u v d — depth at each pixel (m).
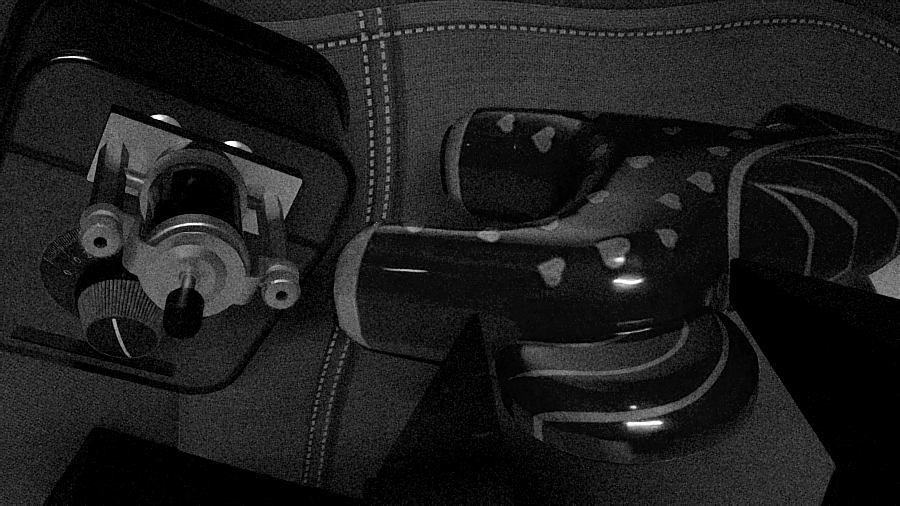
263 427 0.387
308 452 0.401
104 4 0.265
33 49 0.239
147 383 0.323
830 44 0.352
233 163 0.235
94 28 0.247
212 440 0.384
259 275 0.203
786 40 0.347
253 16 0.300
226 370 0.320
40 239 0.266
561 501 0.456
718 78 0.349
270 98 0.266
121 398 0.366
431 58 0.318
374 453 0.411
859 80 0.364
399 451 0.142
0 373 0.348
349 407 0.394
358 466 0.413
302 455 0.401
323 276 0.355
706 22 0.335
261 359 0.368
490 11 0.314
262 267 0.207
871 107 0.372
